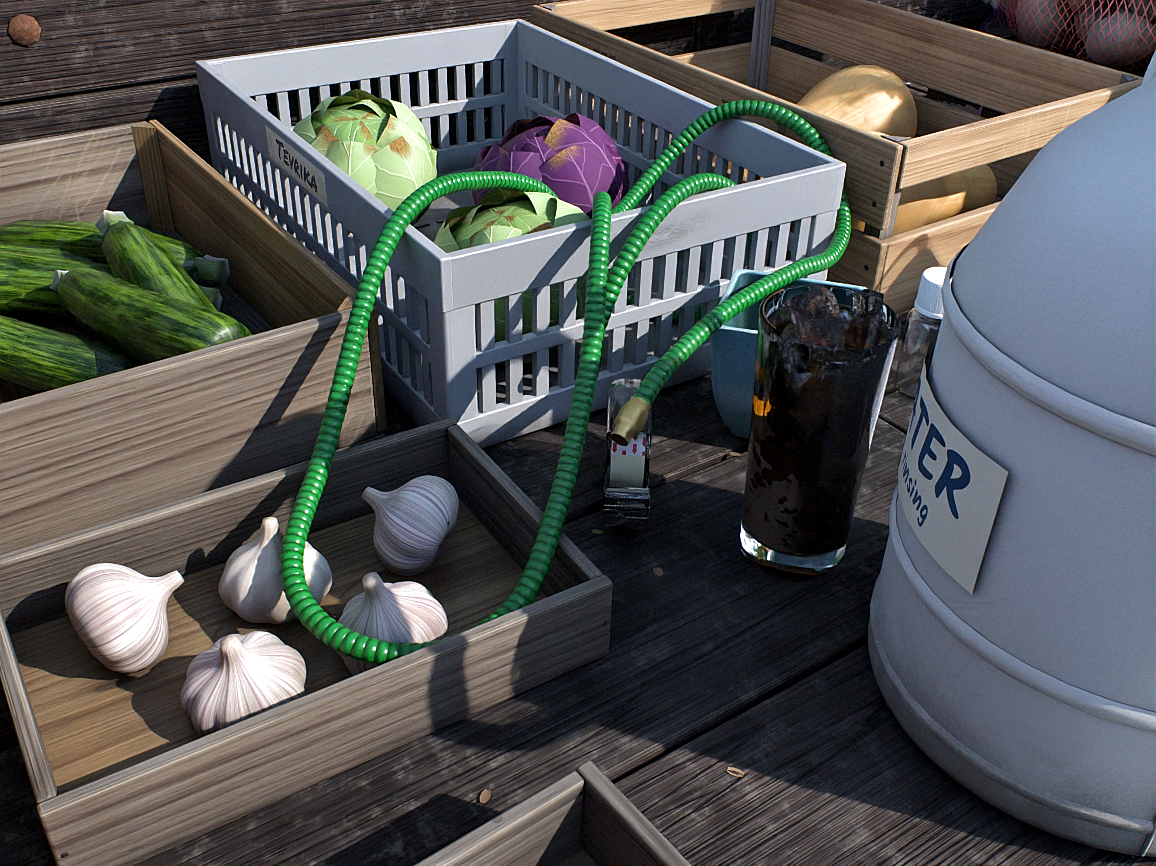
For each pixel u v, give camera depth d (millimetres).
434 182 681
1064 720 446
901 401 787
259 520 614
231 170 934
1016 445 417
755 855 477
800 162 800
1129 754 440
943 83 1088
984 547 440
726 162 875
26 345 701
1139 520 392
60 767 498
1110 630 417
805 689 557
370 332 674
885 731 536
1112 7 1065
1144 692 424
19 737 457
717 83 904
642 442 636
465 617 584
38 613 568
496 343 686
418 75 1041
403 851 475
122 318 687
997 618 449
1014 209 432
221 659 499
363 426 701
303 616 526
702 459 720
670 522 666
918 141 788
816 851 480
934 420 462
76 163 904
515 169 866
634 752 523
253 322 832
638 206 985
